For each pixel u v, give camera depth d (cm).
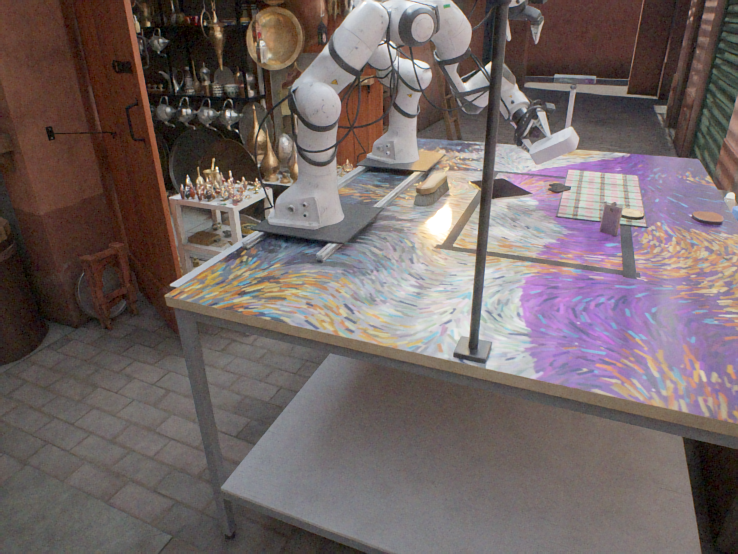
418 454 153.1
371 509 136.2
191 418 201.5
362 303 112.7
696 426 80.6
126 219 264.6
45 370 230.1
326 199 145.6
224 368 230.3
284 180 357.8
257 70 380.0
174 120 436.1
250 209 382.2
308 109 128.4
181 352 241.1
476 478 144.7
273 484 144.0
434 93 715.6
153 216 223.2
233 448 186.7
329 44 132.7
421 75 190.0
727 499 143.7
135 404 208.7
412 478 145.1
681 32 858.5
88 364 233.6
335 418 167.5
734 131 329.2
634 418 85.3
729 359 92.2
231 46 384.3
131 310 273.6
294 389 216.0
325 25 321.3
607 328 102.1
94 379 223.9
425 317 107.1
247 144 383.7
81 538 154.3
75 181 246.9
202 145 426.4
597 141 620.0
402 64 194.0
